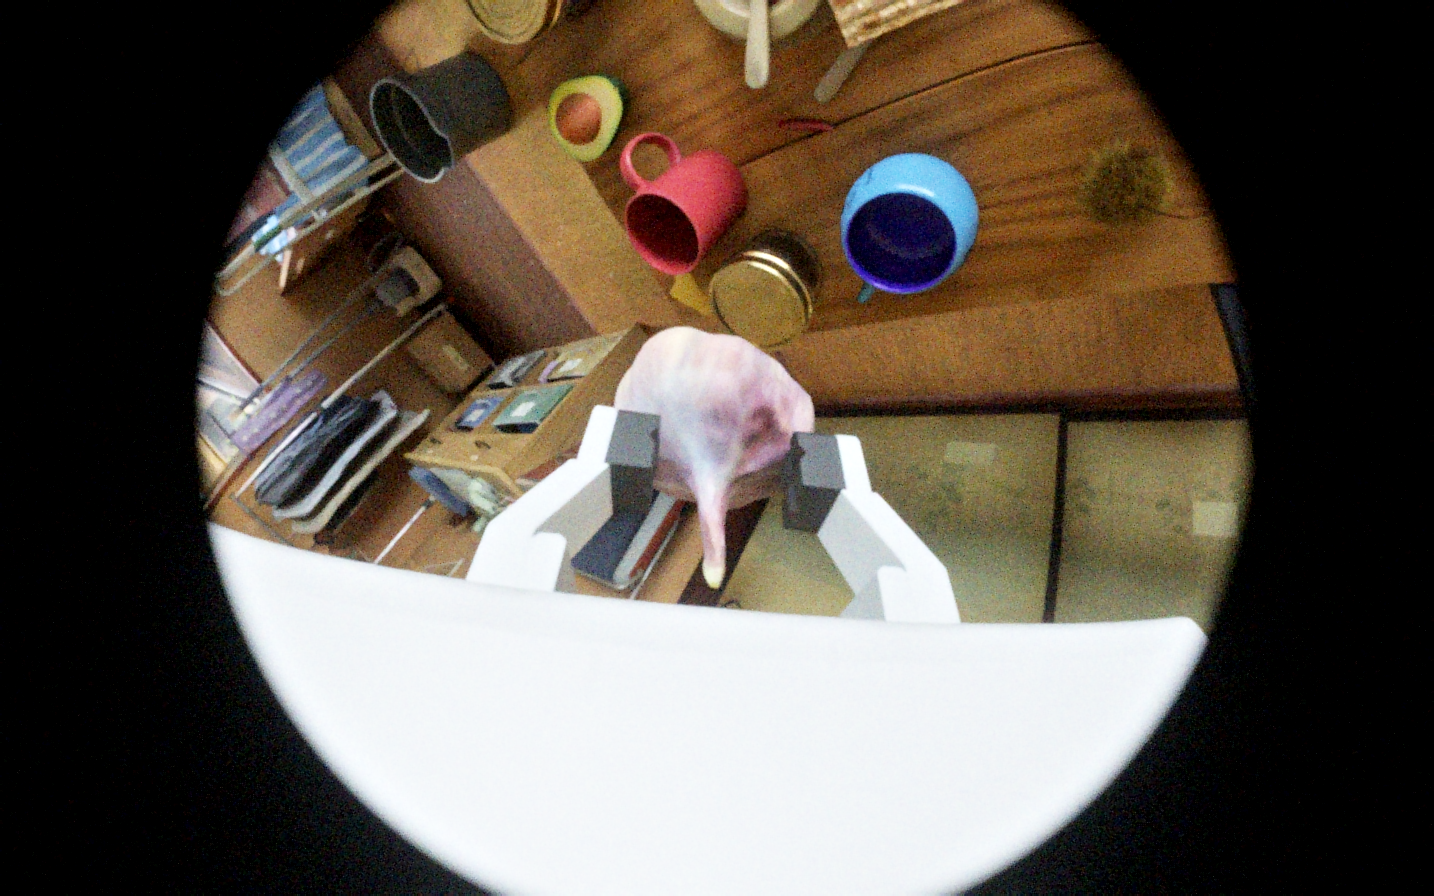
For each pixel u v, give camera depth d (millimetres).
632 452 93
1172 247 299
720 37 348
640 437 96
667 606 65
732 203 424
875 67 317
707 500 108
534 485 1282
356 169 1608
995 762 54
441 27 1198
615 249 1601
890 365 1416
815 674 60
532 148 1423
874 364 1443
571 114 398
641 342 1853
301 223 1591
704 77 379
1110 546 929
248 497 1943
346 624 54
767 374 112
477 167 1599
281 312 2078
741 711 55
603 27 379
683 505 1421
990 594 968
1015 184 330
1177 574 808
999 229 361
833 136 370
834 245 444
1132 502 965
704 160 414
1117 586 865
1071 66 255
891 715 57
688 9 340
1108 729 57
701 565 1419
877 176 331
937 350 1297
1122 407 1130
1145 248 311
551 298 2001
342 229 1805
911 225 389
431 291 2262
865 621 68
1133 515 944
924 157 325
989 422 1302
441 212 1906
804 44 326
